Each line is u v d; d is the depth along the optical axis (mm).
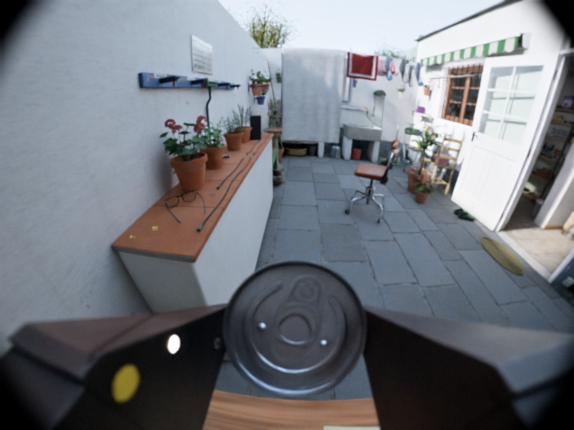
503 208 1806
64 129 374
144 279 662
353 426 208
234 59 1662
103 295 529
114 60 483
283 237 1971
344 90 2609
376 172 2036
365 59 2123
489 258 1579
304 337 90
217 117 1482
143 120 699
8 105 231
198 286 642
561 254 1482
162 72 751
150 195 805
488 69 1697
